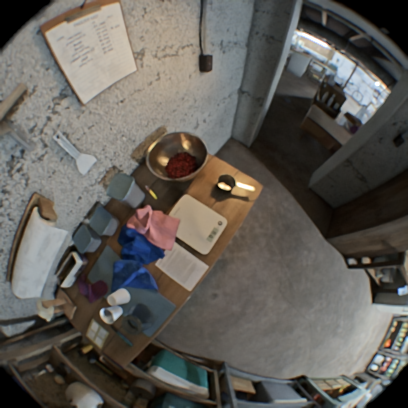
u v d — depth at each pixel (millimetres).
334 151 1487
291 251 1290
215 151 1587
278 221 1390
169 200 630
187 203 606
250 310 1122
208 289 1199
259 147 1686
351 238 947
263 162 1612
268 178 1544
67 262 474
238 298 1166
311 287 1153
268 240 1333
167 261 550
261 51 605
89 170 440
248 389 579
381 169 583
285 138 1763
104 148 448
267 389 554
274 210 1427
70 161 344
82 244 481
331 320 974
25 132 147
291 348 920
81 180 428
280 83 2454
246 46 608
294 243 1315
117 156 530
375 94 1968
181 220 584
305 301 1108
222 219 585
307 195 1484
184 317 1109
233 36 465
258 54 643
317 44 2279
